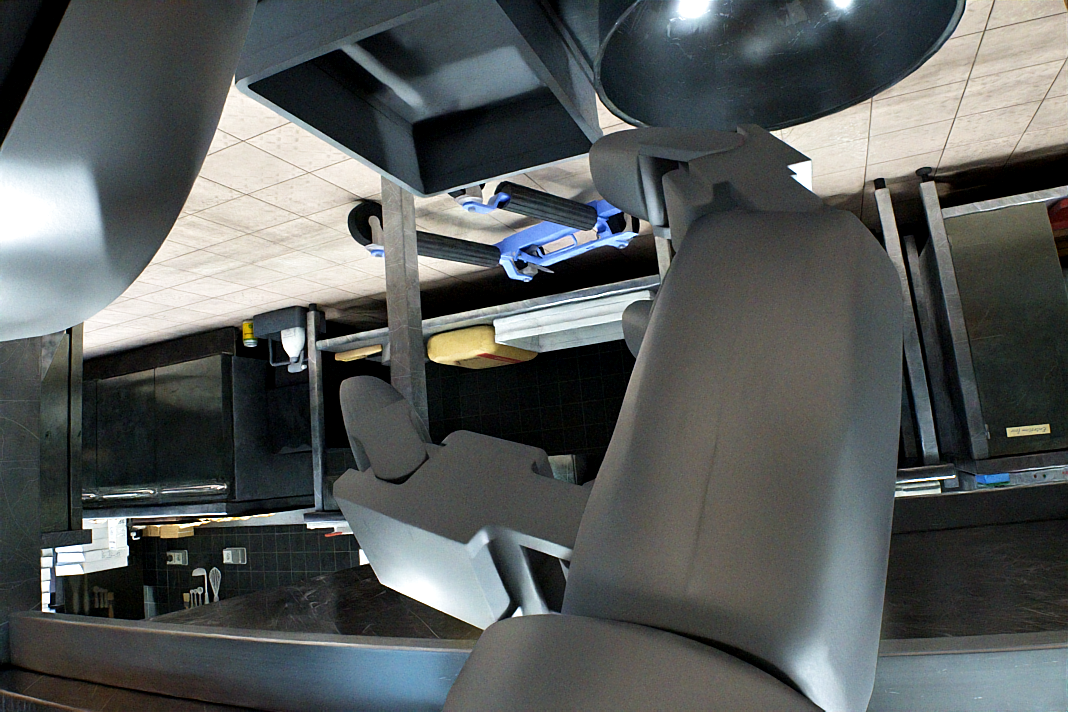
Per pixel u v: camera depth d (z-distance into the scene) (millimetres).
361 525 129
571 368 3052
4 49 79
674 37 814
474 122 1032
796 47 807
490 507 116
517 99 1000
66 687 416
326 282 2587
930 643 248
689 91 829
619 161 183
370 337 2718
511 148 1004
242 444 3039
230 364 3067
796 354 88
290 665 358
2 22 78
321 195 1788
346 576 866
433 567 122
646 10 777
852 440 82
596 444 2961
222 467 2926
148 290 2449
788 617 73
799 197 123
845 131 1678
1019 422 1771
